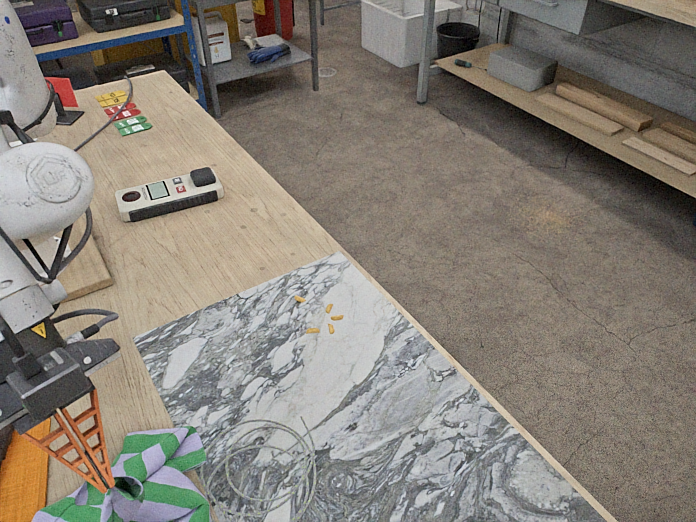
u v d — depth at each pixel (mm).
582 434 1704
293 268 931
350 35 4245
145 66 3097
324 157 2921
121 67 3090
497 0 2597
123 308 865
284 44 3404
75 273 900
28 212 449
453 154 2936
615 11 2355
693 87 2704
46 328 459
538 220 2506
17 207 444
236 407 728
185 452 678
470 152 2950
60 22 2615
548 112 2789
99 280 887
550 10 2379
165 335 821
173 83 1480
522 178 2762
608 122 2661
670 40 2715
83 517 596
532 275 2236
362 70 3755
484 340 1985
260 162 2888
